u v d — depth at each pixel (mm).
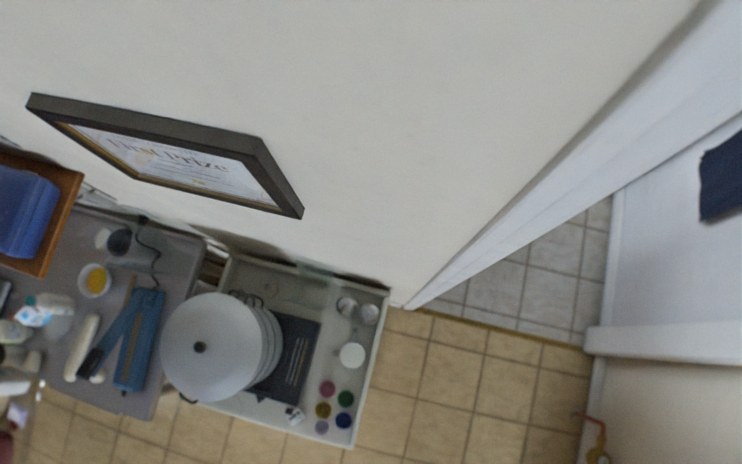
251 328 1035
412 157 356
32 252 740
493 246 518
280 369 1295
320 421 1337
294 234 877
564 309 2164
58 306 1191
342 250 925
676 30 158
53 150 672
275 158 445
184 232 1382
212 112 366
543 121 255
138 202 997
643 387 1642
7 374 1780
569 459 1976
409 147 338
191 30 249
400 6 192
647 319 1745
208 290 1780
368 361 1385
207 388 988
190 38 258
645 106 192
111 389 1216
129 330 1206
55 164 794
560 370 2086
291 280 1453
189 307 1043
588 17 168
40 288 1293
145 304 1192
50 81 375
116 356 1241
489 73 224
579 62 197
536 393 2059
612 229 2247
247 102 331
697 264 1496
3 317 1266
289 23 224
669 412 1436
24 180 705
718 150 1436
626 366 1812
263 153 411
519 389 2065
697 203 1572
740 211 1315
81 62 322
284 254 1268
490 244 511
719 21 132
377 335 1348
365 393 1304
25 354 1218
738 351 1093
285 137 382
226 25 237
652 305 1734
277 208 603
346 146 368
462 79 236
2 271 1306
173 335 1014
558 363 2095
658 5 150
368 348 1396
